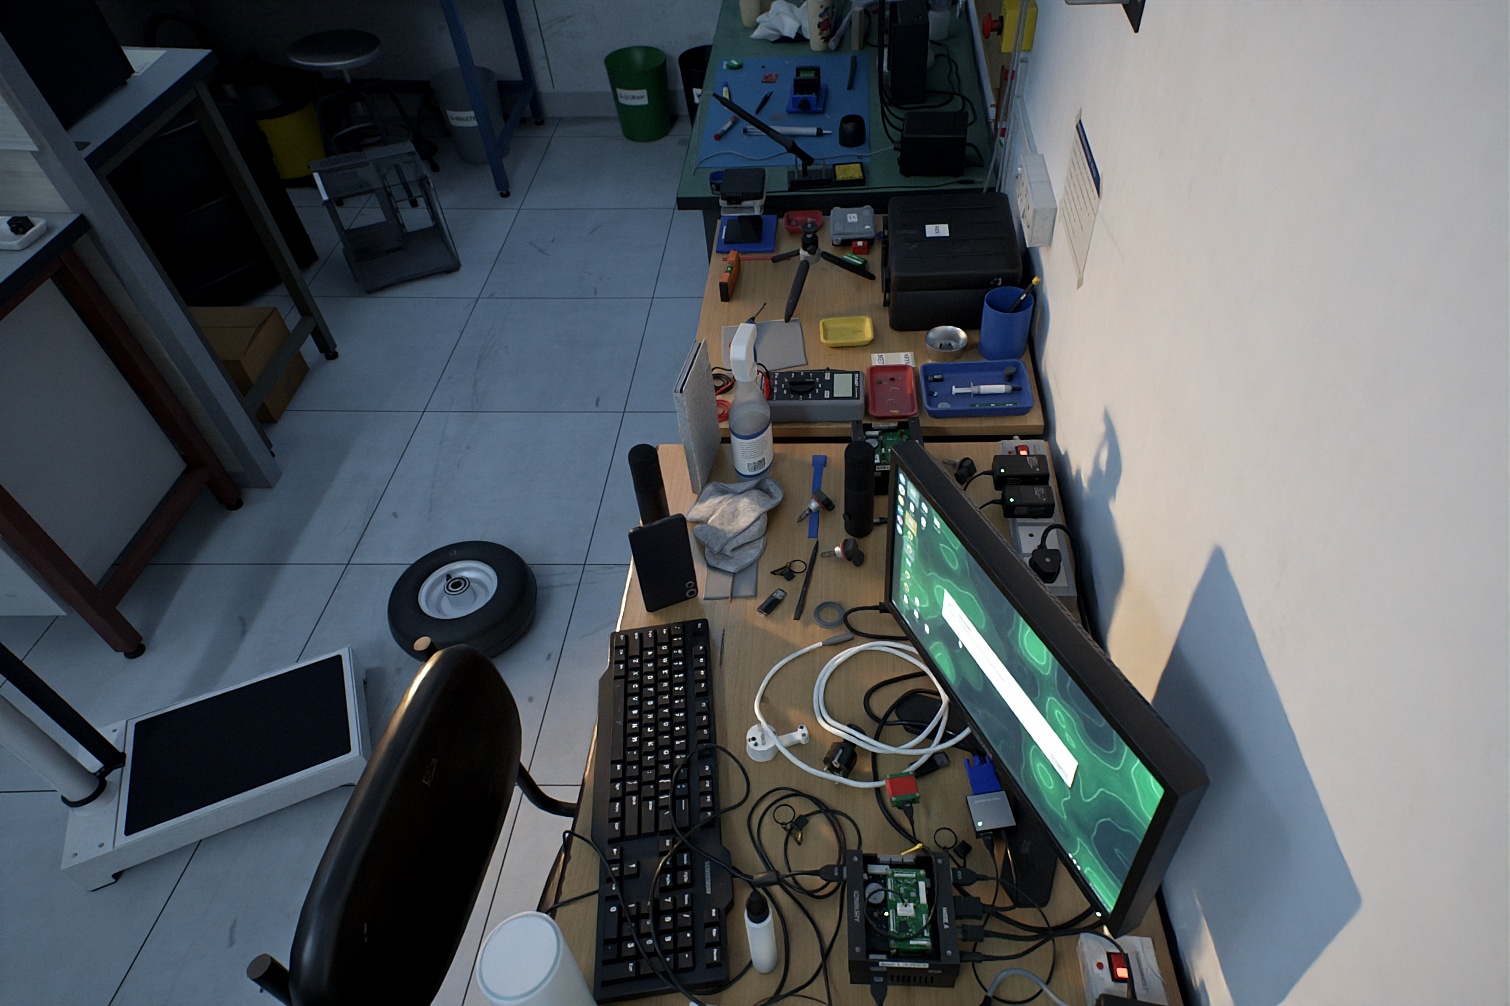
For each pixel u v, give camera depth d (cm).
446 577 225.4
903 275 165.3
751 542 138.0
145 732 201.7
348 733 198.0
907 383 162.5
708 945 97.5
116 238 215.5
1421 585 58.0
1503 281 51.9
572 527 249.2
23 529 198.7
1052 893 101.8
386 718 211.6
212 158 305.6
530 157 399.3
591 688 213.5
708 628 126.0
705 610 130.6
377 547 248.1
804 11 270.1
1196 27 96.1
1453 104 56.6
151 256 232.0
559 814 149.9
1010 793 109.7
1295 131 74.6
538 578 237.4
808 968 97.9
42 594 209.5
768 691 120.8
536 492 259.3
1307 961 72.9
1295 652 72.9
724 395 163.6
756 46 266.4
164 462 240.3
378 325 319.0
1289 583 73.7
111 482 224.8
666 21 396.4
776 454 152.3
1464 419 54.4
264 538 252.6
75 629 234.9
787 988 96.7
